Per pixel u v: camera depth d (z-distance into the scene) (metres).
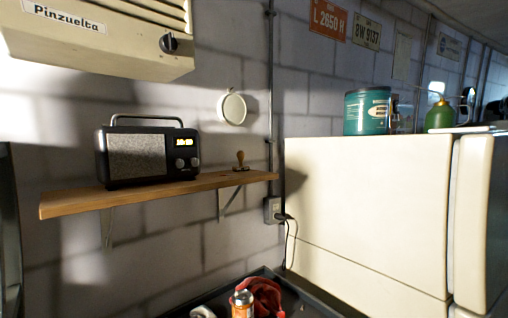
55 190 0.640
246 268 1.059
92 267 0.710
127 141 0.605
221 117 0.900
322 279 1.004
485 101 2.985
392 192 0.769
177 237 0.853
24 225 0.622
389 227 0.786
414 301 0.761
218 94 0.905
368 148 0.811
